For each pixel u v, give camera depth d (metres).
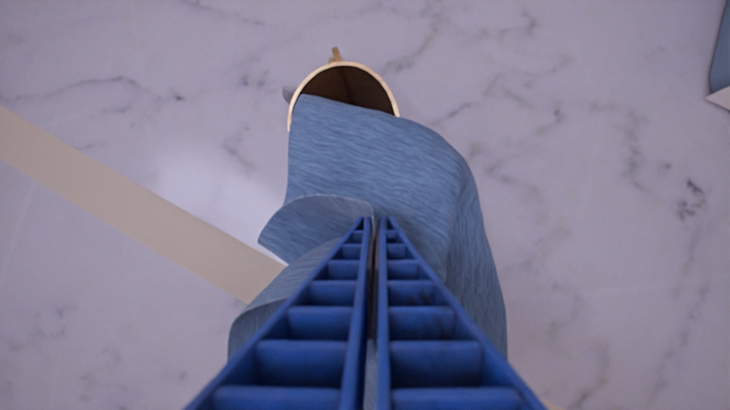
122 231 0.204
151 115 0.210
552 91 0.206
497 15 0.210
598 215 0.200
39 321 0.201
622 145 0.202
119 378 0.198
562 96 0.205
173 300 0.201
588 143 0.203
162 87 0.211
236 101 0.209
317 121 0.182
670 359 0.192
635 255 0.197
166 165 0.207
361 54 0.210
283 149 0.206
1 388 0.199
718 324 0.193
